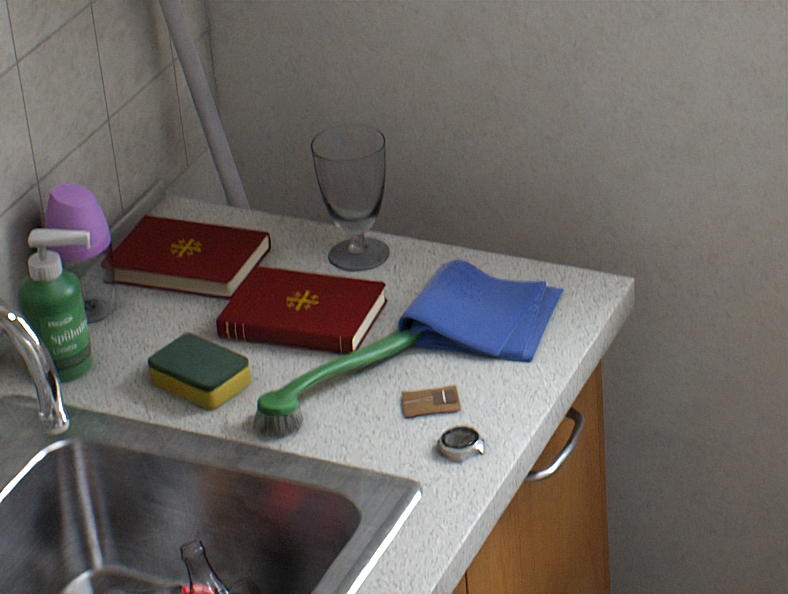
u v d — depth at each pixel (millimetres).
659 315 2855
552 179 2817
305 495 2338
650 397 2921
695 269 2803
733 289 2796
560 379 2477
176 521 2417
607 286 2631
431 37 2782
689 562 3027
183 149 2881
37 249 2600
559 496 2632
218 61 2918
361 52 2831
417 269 2676
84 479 2430
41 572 2408
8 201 2532
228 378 2453
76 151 2648
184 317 2606
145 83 2771
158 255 2677
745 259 2769
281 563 2387
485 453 2369
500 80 2776
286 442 2397
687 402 2903
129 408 2458
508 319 2559
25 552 2378
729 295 2803
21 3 2501
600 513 2787
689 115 2702
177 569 2444
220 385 2445
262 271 2639
